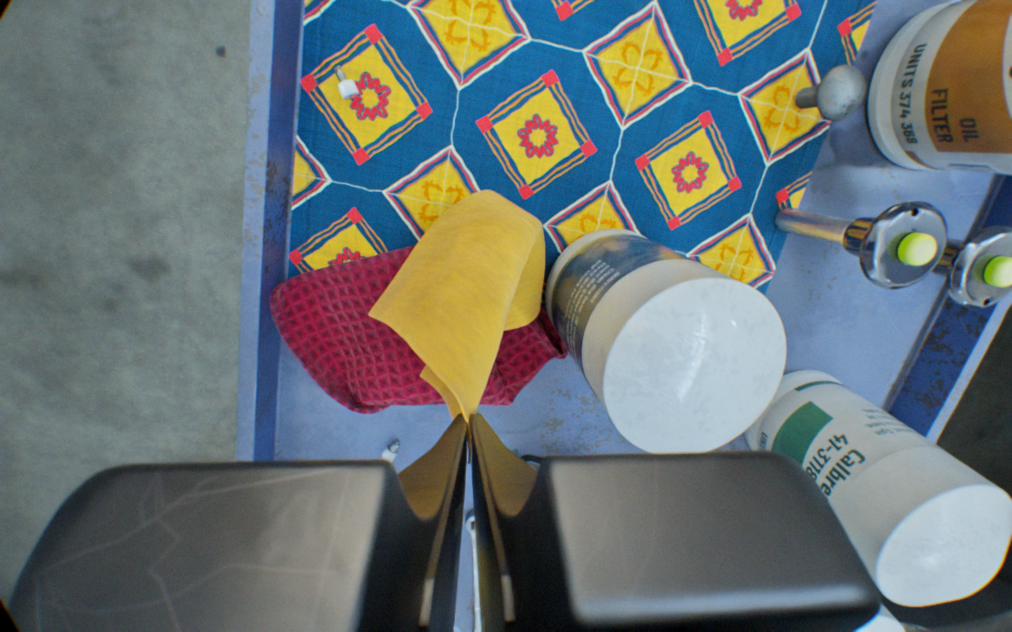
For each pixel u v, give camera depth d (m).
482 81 0.294
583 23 0.288
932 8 0.296
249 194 0.269
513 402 0.374
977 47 0.245
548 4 0.283
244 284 0.285
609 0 0.286
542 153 0.311
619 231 0.320
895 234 0.237
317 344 0.335
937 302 0.381
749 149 0.323
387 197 0.312
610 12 0.288
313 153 0.299
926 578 0.255
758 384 0.209
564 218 0.327
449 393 0.191
